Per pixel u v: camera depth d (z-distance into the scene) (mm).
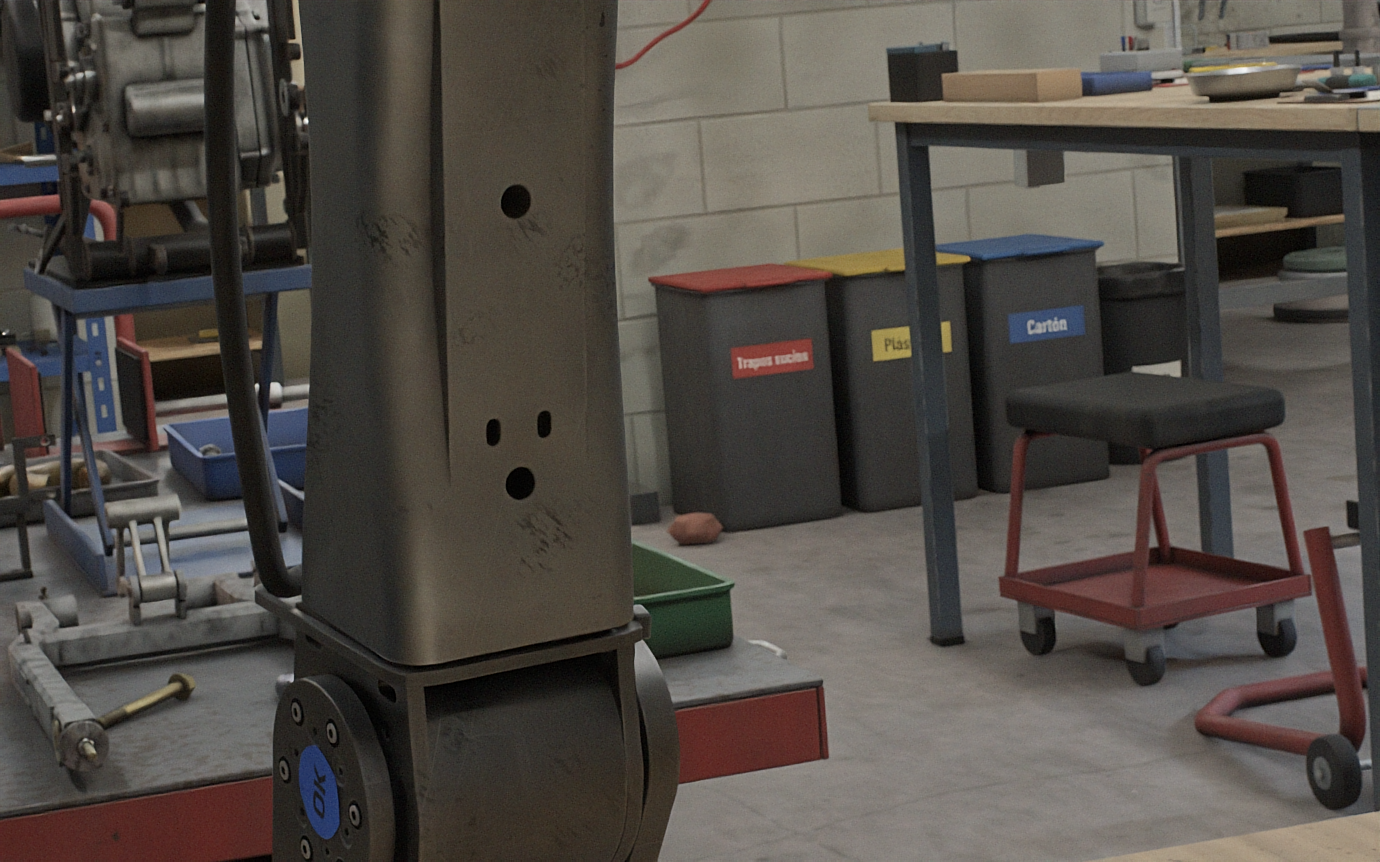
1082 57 6397
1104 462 6056
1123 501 5797
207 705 2171
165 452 3570
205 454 3370
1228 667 4355
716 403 5774
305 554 643
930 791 3818
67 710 1981
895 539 5598
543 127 598
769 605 5083
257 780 1969
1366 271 3339
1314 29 10133
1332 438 6342
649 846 670
